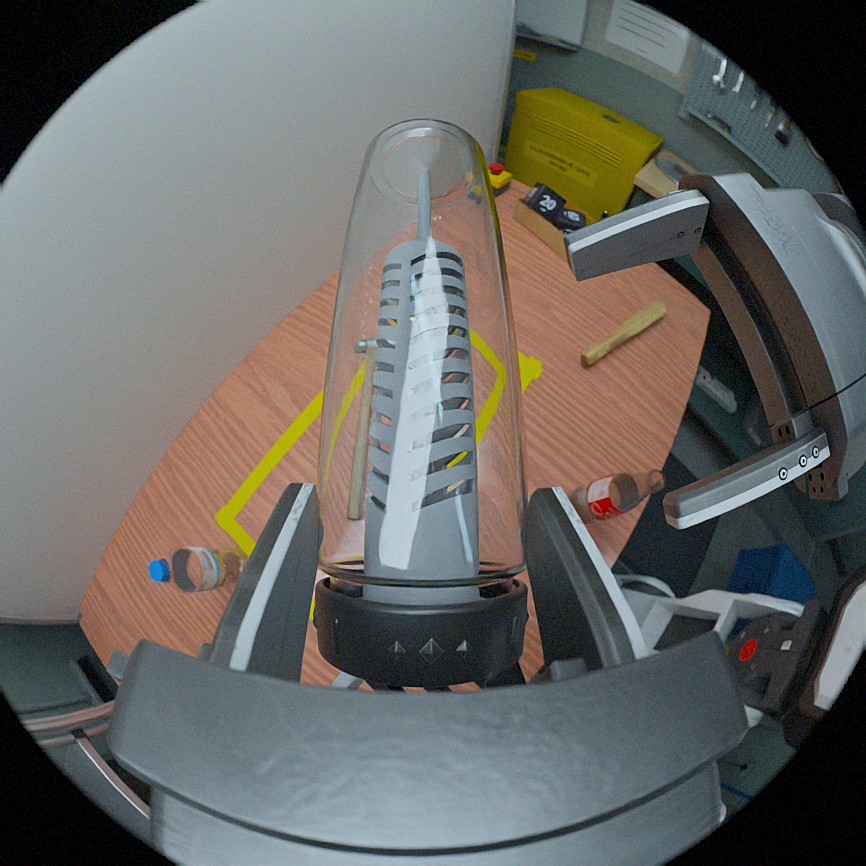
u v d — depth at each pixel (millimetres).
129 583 466
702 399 1157
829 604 899
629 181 785
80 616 422
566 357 599
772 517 1178
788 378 69
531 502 96
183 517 511
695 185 69
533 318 624
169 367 450
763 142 319
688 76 338
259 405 571
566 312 630
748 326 82
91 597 446
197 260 375
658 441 552
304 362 595
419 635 76
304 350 602
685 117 533
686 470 1263
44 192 97
